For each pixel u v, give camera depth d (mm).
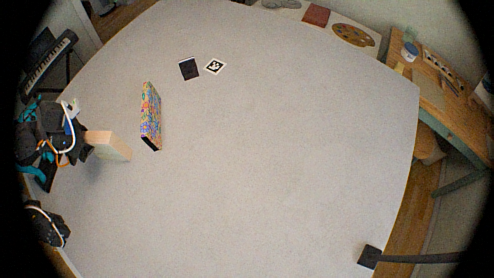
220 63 741
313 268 457
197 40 803
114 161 576
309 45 791
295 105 664
